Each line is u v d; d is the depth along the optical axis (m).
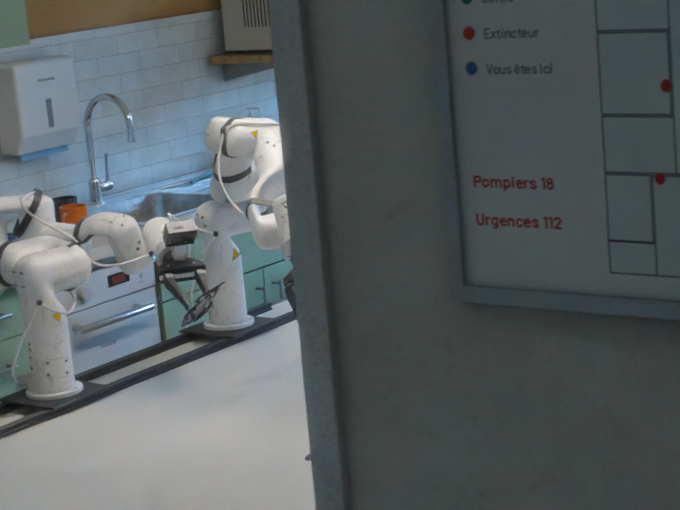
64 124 5.142
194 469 3.101
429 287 1.639
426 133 1.600
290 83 1.674
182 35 5.715
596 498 1.573
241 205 4.021
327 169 1.685
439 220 1.614
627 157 1.461
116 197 5.395
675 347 1.485
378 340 1.693
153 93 5.616
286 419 3.360
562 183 1.507
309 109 1.670
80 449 3.283
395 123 1.620
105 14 5.423
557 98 1.491
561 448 1.585
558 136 1.499
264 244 3.524
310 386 1.748
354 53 1.632
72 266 3.563
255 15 5.732
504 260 1.565
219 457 3.158
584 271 1.514
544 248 1.535
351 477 1.757
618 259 1.489
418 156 1.612
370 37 1.616
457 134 1.566
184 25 5.720
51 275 3.527
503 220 1.556
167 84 5.669
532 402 1.594
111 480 3.080
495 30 1.515
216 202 4.000
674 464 1.513
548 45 1.484
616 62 1.447
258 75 6.057
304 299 1.726
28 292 3.520
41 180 5.227
